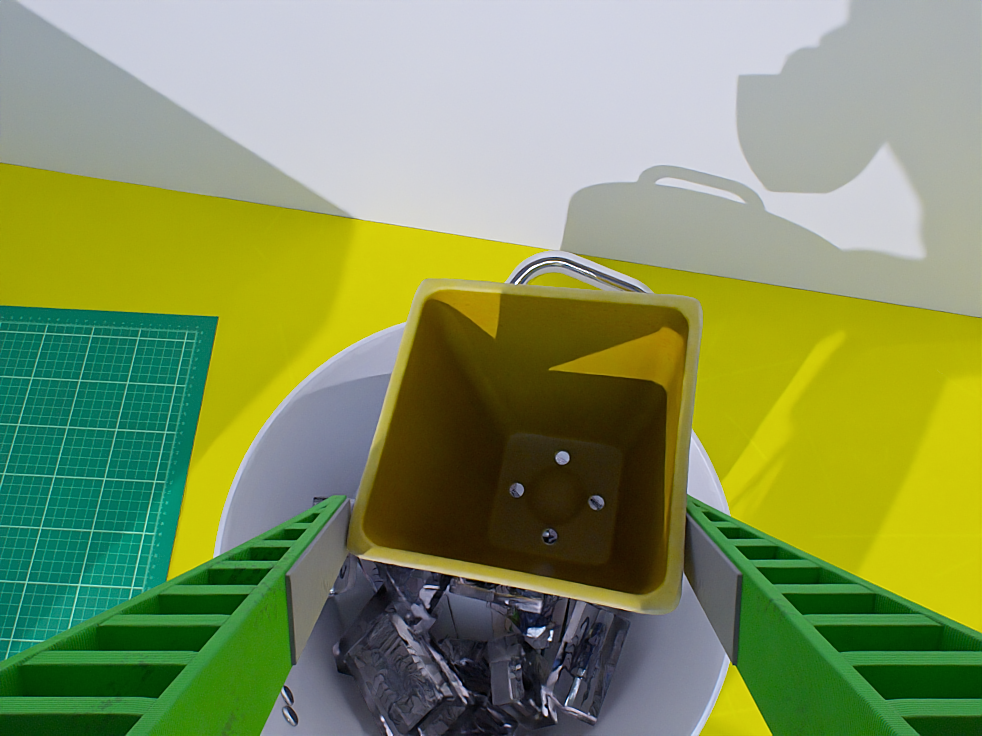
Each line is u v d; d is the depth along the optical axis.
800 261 0.649
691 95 0.466
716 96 0.463
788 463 0.640
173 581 0.120
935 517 0.625
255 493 0.379
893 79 0.423
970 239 0.569
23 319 0.672
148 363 0.659
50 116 0.630
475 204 0.651
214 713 0.094
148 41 0.507
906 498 0.631
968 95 0.425
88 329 0.670
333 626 0.553
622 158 0.545
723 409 0.657
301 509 0.475
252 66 0.514
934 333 0.687
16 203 0.719
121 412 0.642
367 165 0.618
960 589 0.604
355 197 0.677
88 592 0.588
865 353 0.679
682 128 0.499
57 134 0.658
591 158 0.552
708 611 0.141
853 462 0.641
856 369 0.673
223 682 0.097
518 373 0.235
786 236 0.612
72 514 0.610
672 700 0.362
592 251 0.700
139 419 0.640
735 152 0.514
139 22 0.490
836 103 0.450
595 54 0.445
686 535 0.157
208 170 0.675
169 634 0.104
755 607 0.117
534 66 0.465
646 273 0.704
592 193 0.599
